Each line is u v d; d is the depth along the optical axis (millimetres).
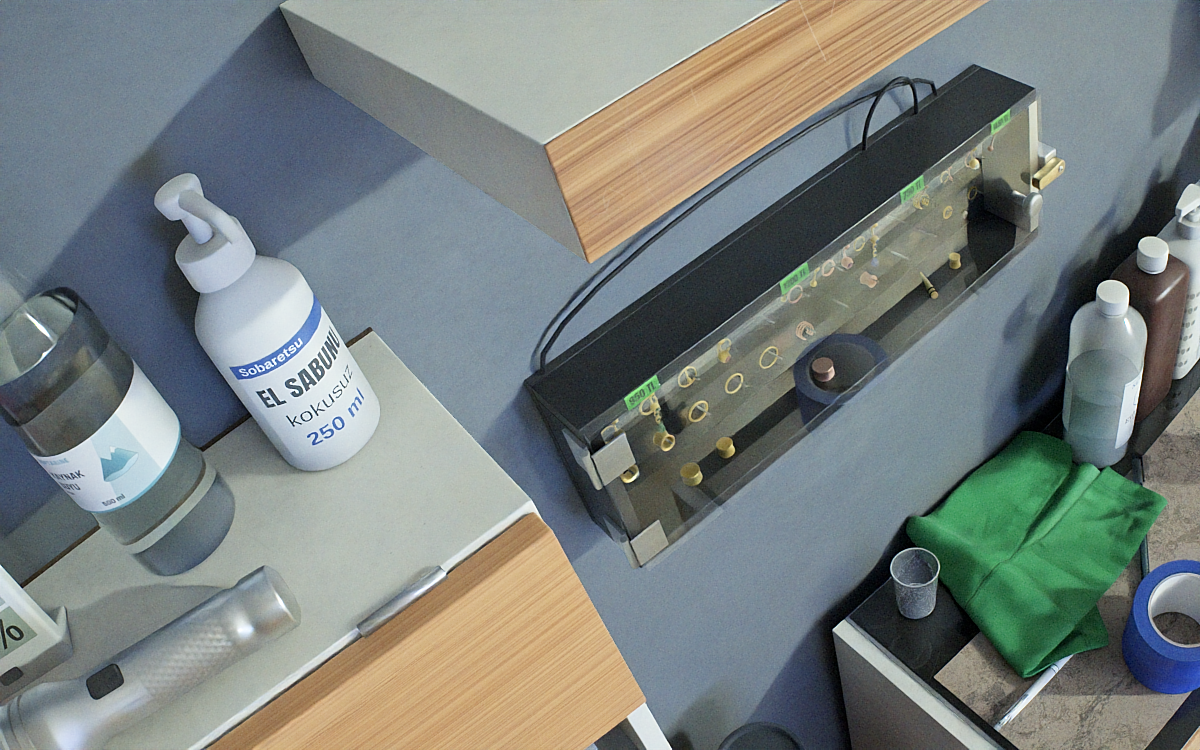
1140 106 940
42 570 489
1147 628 813
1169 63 941
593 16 318
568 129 272
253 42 431
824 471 889
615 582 789
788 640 1015
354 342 541
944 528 1015
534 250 586
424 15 361
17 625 419
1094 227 993
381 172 505
